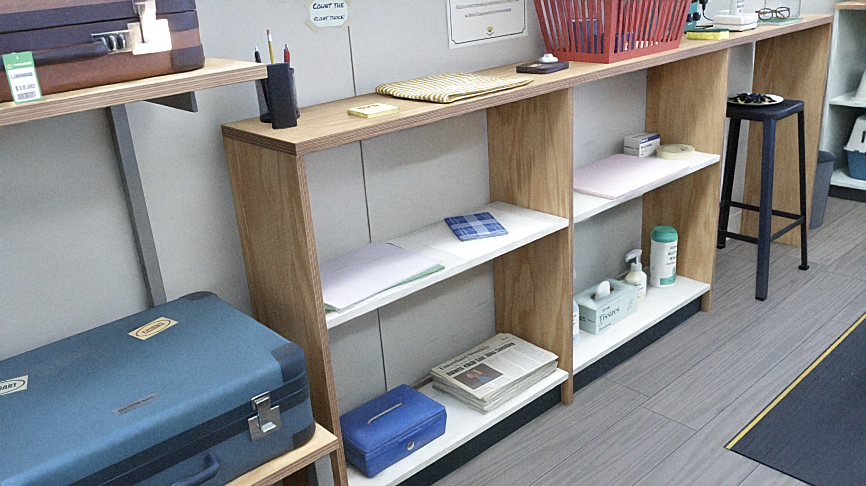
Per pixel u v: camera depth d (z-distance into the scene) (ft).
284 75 4.589
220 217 5.174
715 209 7.974
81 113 4.406
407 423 5.755
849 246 9.889
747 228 10.461
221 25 4.857
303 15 5.239
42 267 4.458
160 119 4.733
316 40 5.355
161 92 3.290
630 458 6.147
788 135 9.640
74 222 4.524
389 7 5.712
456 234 5.994
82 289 4.650
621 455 6.191
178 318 4.508
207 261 5.185
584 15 6.246
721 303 8.615
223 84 3.476
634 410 6.773
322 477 4.288
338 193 5.799
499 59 6.632
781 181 9.891
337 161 5.723
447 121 6.387
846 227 10.521
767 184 8.275
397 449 5.684
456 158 6.560
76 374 3.946
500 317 7.284
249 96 5.108
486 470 6.133
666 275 8.225
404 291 5.180
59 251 4.504
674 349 7.727
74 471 3.294
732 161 9.552
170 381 3.818
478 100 5.202
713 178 7.885
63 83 3.134
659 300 8.013
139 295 4.910
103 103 3.136
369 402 6.063
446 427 6.130
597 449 6.288
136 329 4.399
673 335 8.000
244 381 3.804
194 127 4.897
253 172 4.802
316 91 5.454
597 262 8.408
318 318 4.725
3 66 2.847
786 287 8.883
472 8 6.267
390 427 5.721
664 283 8.261
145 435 3.489
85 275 4.642
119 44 3.242
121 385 3.811
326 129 4.587
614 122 8.009
